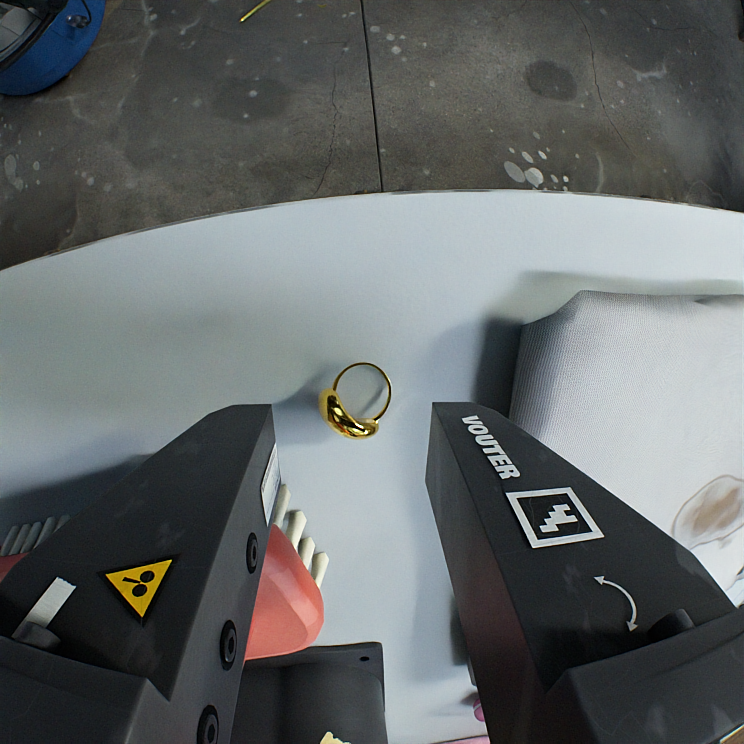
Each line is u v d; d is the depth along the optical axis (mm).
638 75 753
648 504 144
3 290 100
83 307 106
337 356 120
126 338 111
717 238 117
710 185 871
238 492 63
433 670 185
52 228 765
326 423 115
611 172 849
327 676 158
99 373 113
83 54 566
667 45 714
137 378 115
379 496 138
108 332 110
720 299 111
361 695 154
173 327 112
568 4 680
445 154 814
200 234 104
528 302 119
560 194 109
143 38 639
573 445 115
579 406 109
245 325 114
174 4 617
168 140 741
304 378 121
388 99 761
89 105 677
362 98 756
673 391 116
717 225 115
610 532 52
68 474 124
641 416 116
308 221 106
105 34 615
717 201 890
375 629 165
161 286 107
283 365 119
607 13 686
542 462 71
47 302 104
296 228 106
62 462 122
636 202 111
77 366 112
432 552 150
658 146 827
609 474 128
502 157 824
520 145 816
